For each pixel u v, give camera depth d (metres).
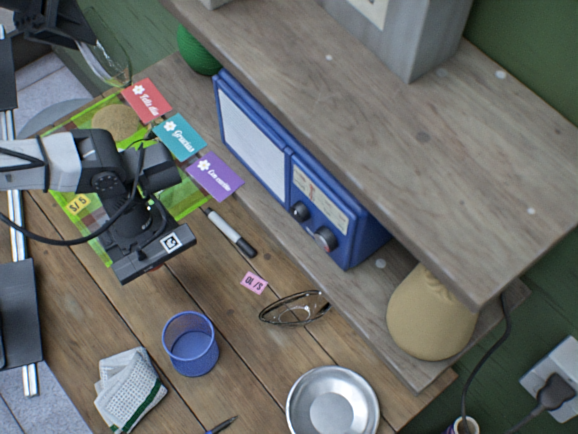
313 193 0.750
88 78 2.219
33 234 0.799
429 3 0.545
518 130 0.609
